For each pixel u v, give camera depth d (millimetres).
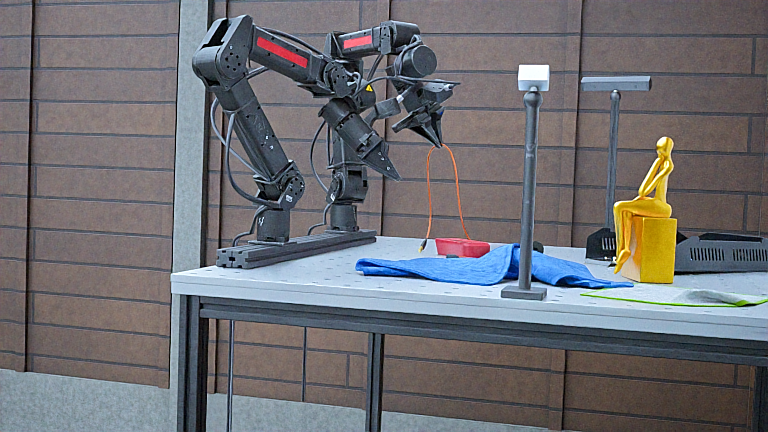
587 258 1924
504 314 1295
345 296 1361
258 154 1645
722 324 1214
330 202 2086
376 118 1807
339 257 1837
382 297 1343
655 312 1236
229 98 1611
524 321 1287
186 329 1449
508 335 1306
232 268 1553
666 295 1386
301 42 1802
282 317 1401
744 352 1223
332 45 2087
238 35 1585
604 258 1909
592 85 2278
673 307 1270
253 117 1639
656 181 1591
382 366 2477
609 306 1257
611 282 1519
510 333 1311
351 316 1378
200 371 1454
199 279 1426
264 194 1737
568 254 2124
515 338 1302
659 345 1254
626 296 1356
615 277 1645
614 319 1252
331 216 2097
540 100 1303
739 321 1206
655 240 1561
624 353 1260
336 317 1385
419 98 1893
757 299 1377
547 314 1278
